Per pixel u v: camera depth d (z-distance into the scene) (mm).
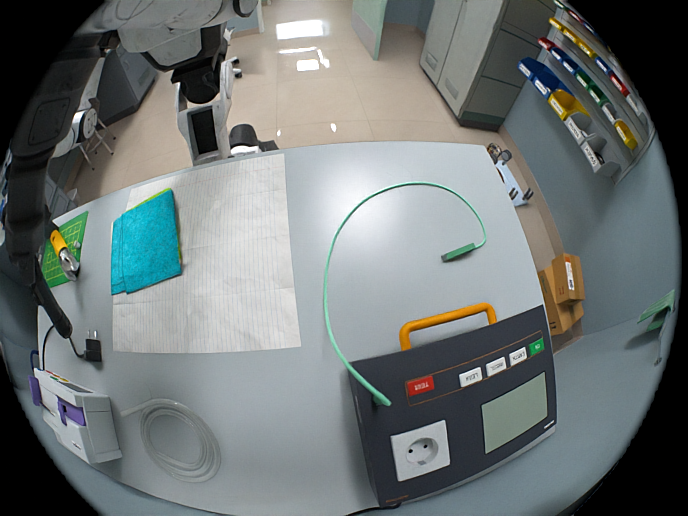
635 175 560
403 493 227
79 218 438
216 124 659
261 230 436
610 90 486
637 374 231
